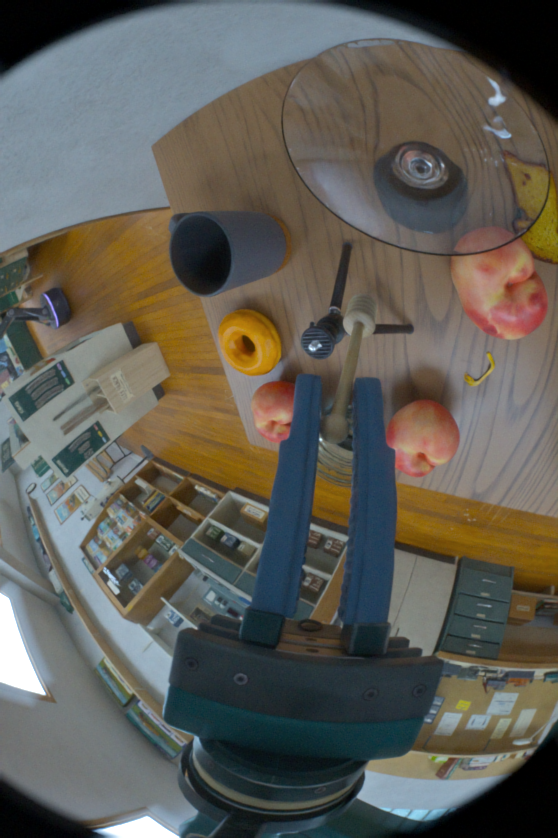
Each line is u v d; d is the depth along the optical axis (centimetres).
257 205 23.2
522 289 9.8
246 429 52.9
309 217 21.5
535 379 16.3
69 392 157.0
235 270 19.5
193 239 22.3
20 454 133.3
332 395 35.5
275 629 6.2
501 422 21.7
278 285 29.3
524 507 23.8
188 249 22.7
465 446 26.7
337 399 11.0
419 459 25.0
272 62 7.4
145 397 211.7
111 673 146.0
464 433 25.9
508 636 89.1
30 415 134.8
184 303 143.3
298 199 20.6
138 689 131.9
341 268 20.1
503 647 84.6
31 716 43.4
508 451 22.6
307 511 8.2
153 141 21.6
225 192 23.5
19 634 112.9
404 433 24.7
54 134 9.6
